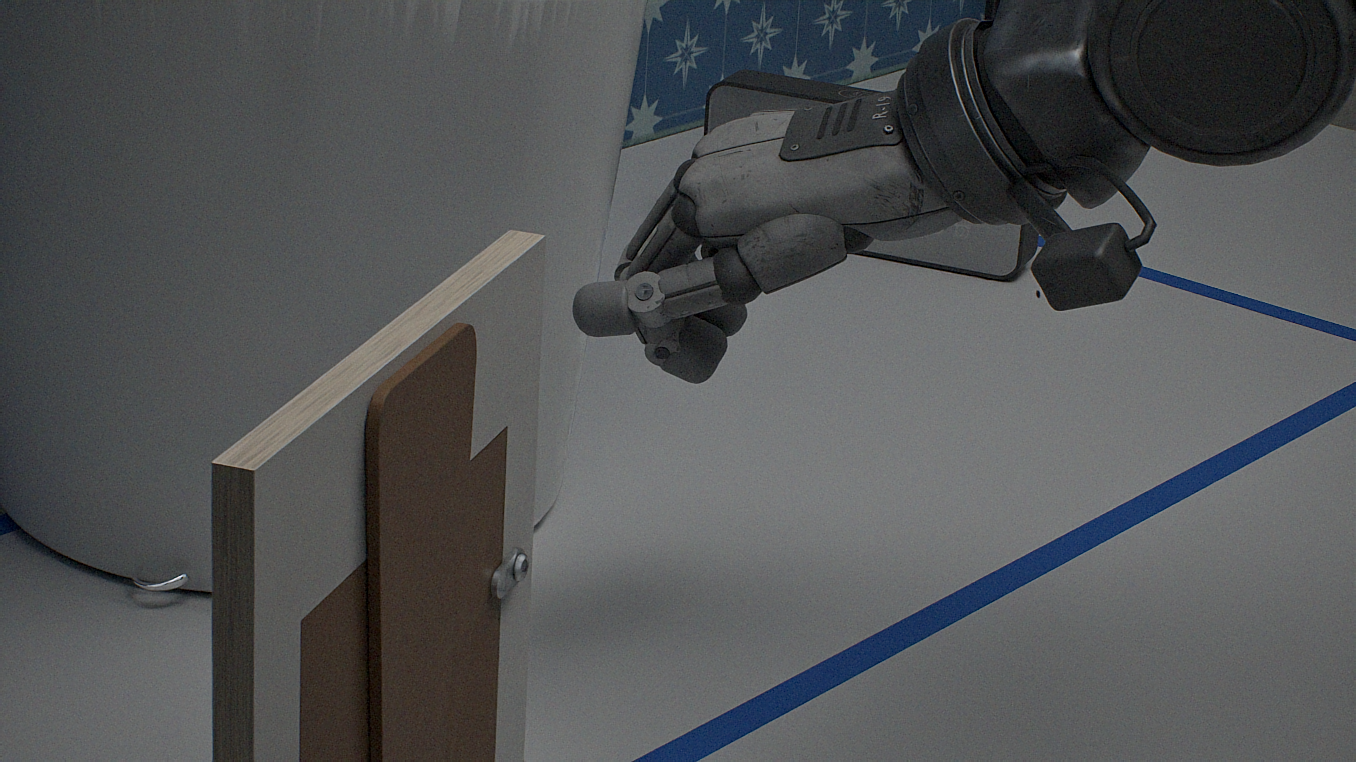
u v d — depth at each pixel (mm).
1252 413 1211
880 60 1686
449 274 953
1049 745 925
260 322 939
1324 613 1030
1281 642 1006
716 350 941
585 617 994
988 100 918
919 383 1222
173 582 978
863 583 1032
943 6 1722
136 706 916
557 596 1008
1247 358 1273
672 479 1111
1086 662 983
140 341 947
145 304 940
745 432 1160
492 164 943
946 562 1053
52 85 915
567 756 901
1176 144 833
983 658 981
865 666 970
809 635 991
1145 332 1298
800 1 1609
